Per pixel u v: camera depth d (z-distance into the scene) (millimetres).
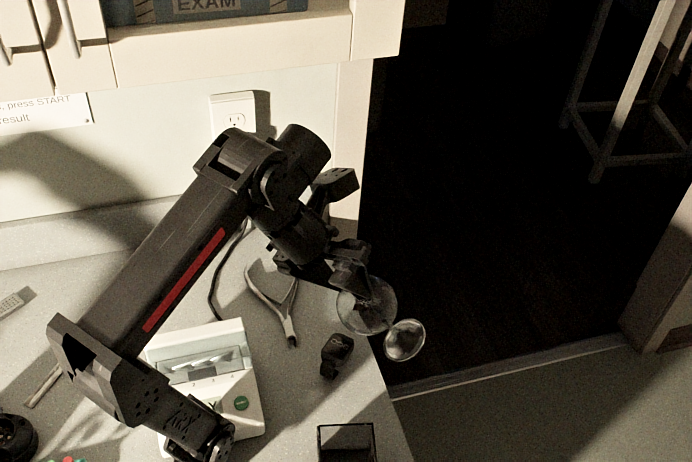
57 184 1171
